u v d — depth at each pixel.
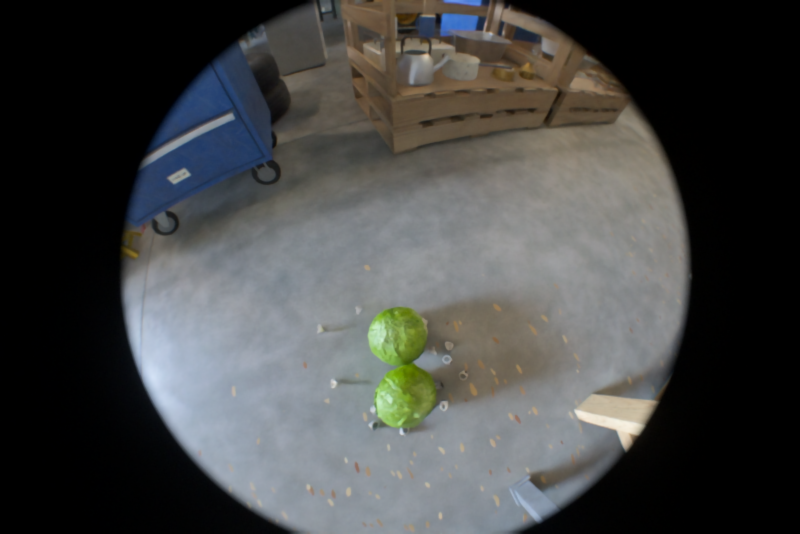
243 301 0.615
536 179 0.866
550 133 1.054
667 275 0.679
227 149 0.559
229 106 0.457
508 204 0.794
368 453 0.458
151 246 0.704
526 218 0.768
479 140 0.969
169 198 0.565
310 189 0.811
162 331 0.554
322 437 0.470
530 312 0.616
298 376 0.532
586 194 0.848
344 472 0.435
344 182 0.826
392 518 0.386
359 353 0.564
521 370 0.546
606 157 1.007
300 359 0.551
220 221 0.748
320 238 0.714
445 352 0.569
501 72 0.778
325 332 0.585
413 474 0.438
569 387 0.520
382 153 0.905
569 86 0.882
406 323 0.476
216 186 0.837
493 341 0.581
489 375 0.543
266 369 0.534
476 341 0.581
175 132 0.422
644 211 0.835
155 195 0.522
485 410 0.504
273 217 0.753
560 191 0.843
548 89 0.827
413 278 0.658
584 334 0.585
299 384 0.523
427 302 0.627
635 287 0.653
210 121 0.453
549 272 0.674
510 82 0.802
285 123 1.042
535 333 0.589
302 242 0.707
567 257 0.701
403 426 0.396
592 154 1.002
